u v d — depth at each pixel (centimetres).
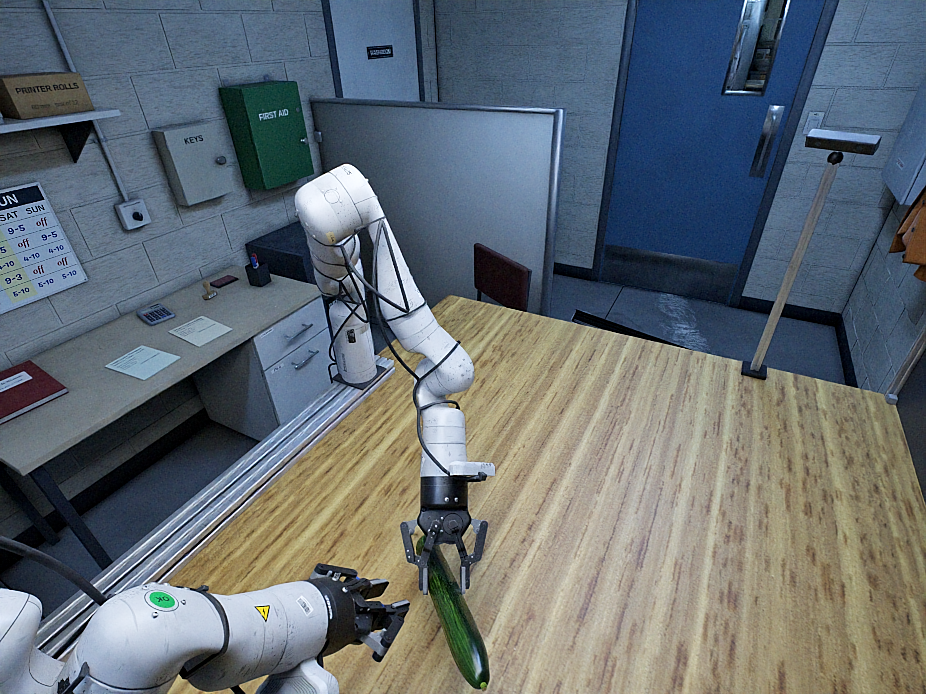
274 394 214.2
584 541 90.6
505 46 332.0
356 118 256.4
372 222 70.3
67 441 142.6
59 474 198.7
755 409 120.0
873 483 100.2
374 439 114.3
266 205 256.4
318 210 66.9
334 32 268.7
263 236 257.4
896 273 245.1
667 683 70.9
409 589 83.6
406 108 240.0
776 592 81.7
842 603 79.9
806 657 73.3
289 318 211.1
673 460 106.7
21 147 163.3
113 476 218.4
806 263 313.1
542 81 332.2
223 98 219.4
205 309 207.8
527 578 84.8
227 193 225.8
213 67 214.2
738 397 123.9
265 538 92.7
